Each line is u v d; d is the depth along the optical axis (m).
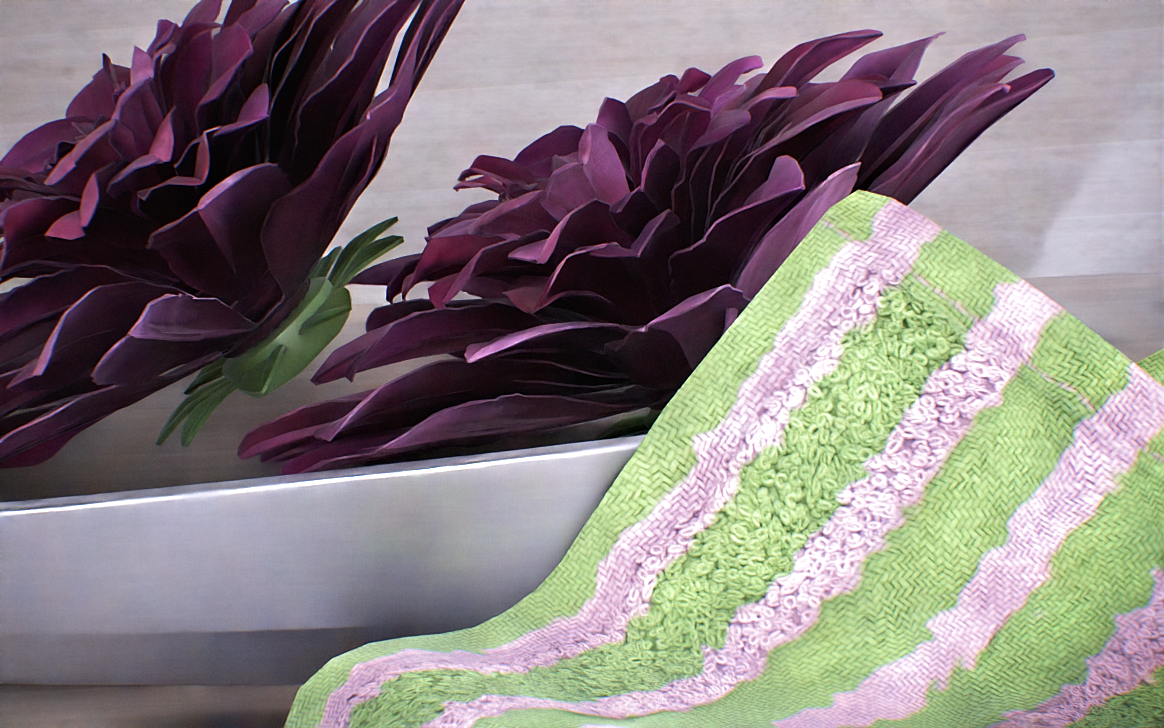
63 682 0.379
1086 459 0.367
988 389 0.369
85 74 0.701
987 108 0.454
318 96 0.438
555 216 0.468
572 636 0.367
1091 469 0.367
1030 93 0.456
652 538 0.370
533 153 0.498
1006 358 0.370
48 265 0.472
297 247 0.448
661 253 0.466
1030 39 0.716
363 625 0.379
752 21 0.710
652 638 0.366
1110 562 0.364
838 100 0.450
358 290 0.718
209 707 0.382
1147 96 0.722
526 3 0.705
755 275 0.438
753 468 0.369
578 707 0.346
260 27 0.455
